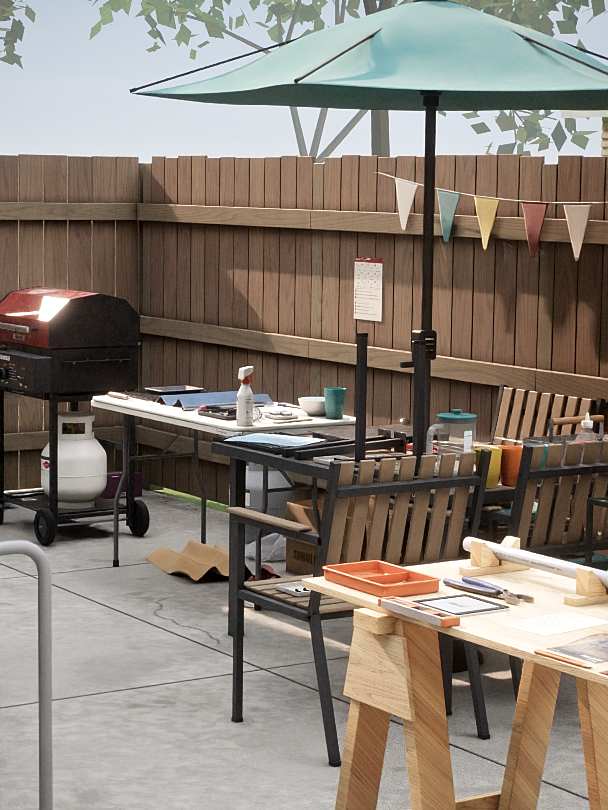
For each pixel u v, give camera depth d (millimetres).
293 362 9403
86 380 9059
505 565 4493
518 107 7651
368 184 8816
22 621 7494
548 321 7833
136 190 10575
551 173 7774
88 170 10404
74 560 8698
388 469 5761
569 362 7742
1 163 10128
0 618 7539
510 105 7616
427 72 6145
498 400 7835
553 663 3682
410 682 4086
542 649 3761
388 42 6279
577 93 7125
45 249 10314
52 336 8933
